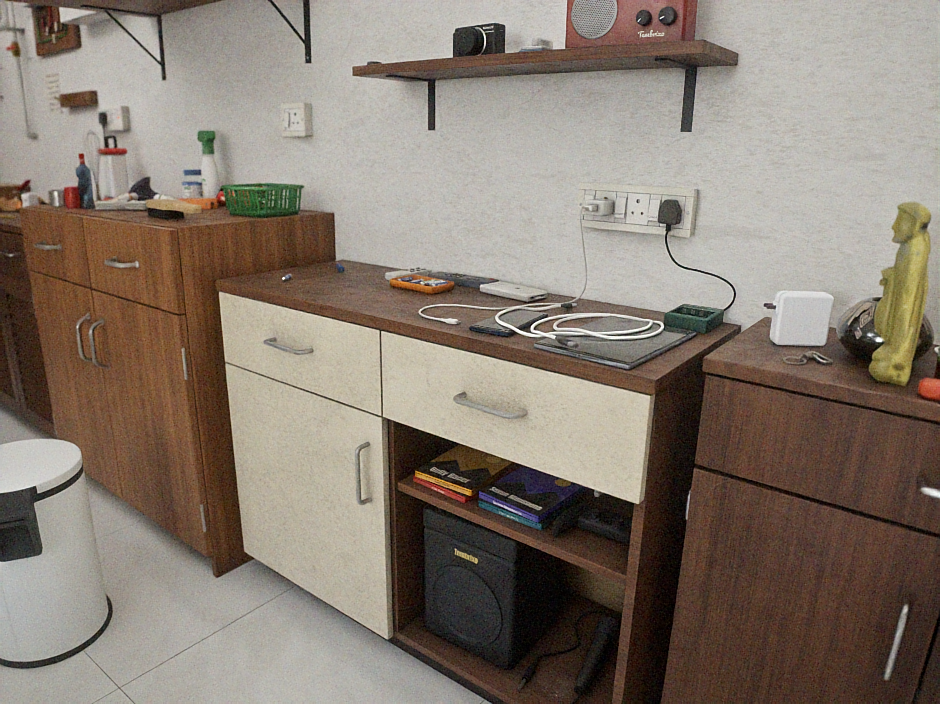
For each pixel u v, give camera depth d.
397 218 1.679
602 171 1.318
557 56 1.139
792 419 0.893
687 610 1.056
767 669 0.992
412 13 1.512
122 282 1.654
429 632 1.431
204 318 1.568
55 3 1.895
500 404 1.090
